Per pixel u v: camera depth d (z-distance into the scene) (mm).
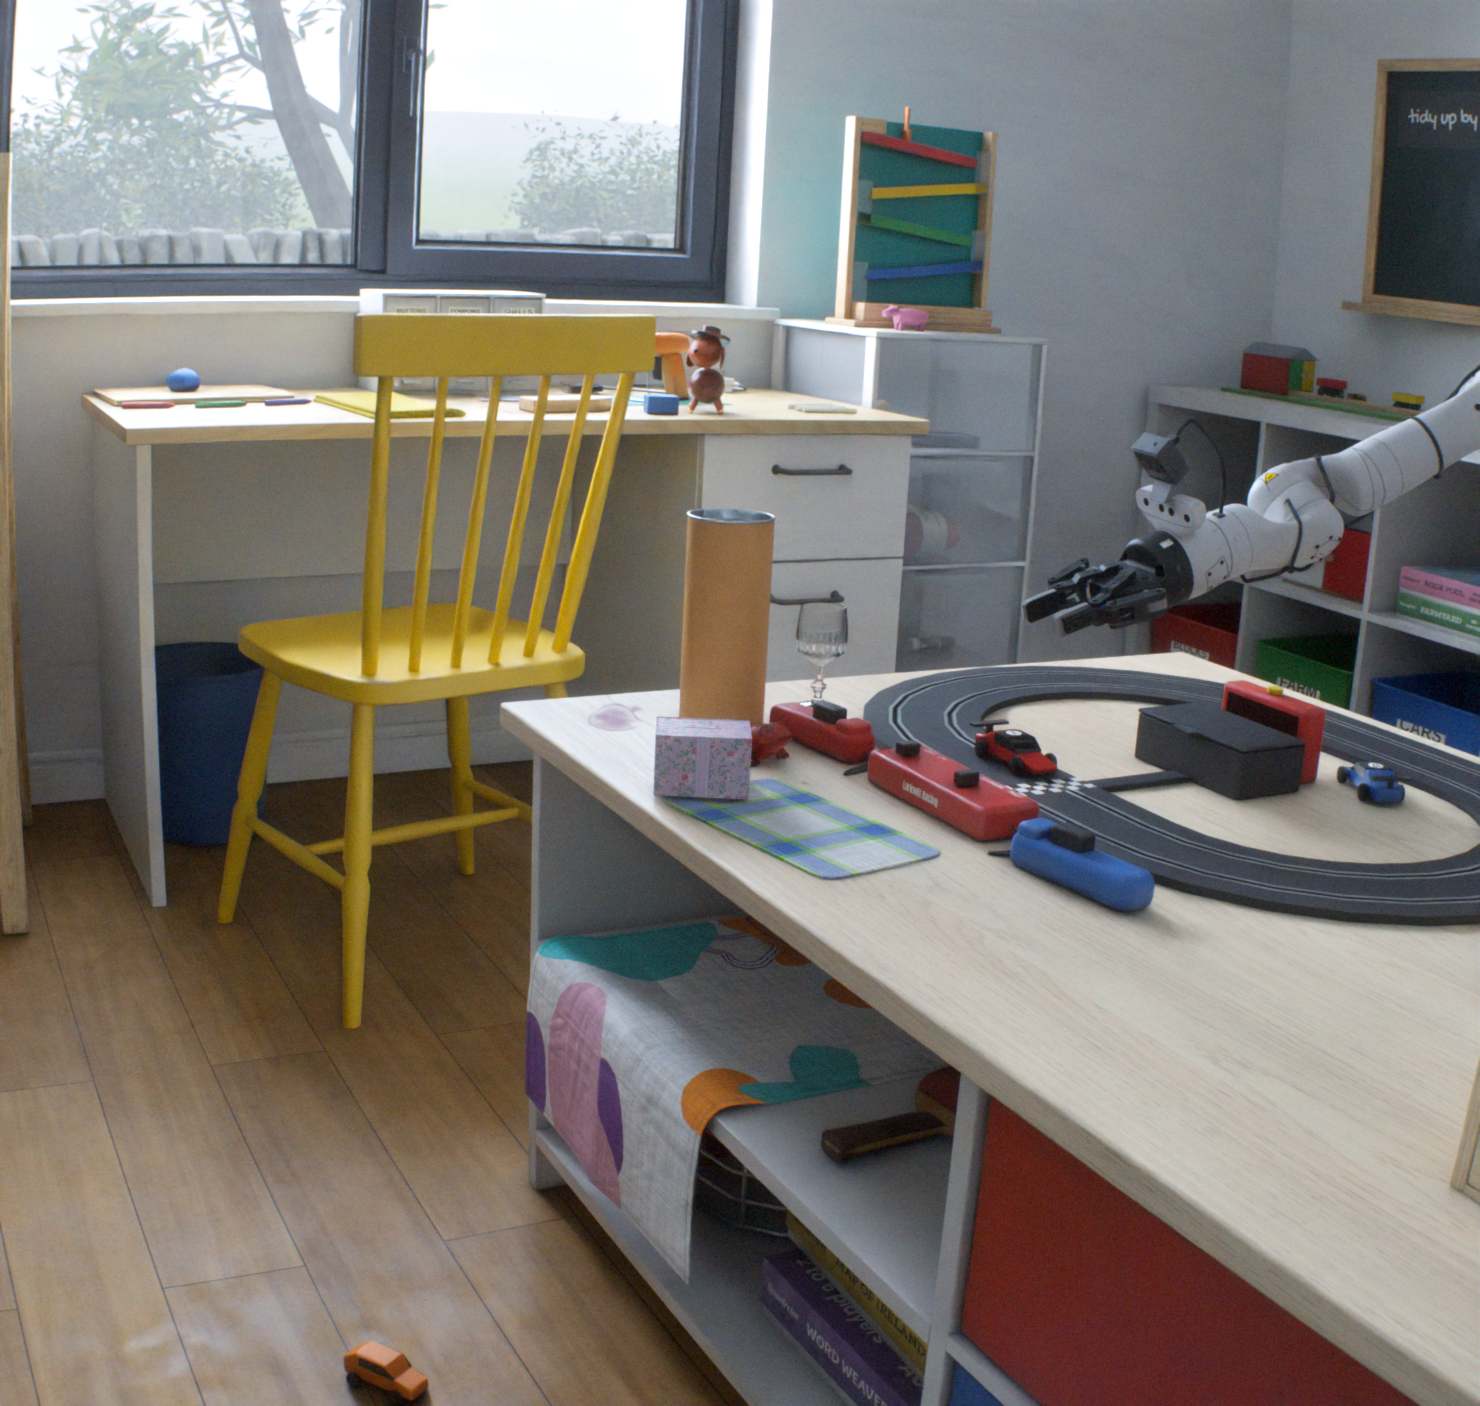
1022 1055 1031
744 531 1629
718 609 1648
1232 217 3944
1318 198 3890
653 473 2983
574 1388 1537
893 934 1210
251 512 3037
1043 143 3653
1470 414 1737
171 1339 1550
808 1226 1313
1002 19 3526
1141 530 3980
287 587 3156
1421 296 3634
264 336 3014
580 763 1574
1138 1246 962
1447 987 1148
